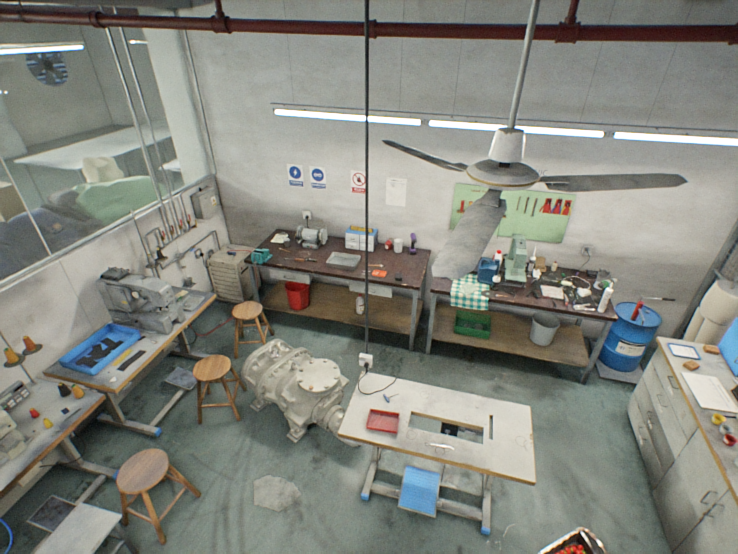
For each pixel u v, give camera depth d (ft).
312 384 10.140
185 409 11.848
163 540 8.838
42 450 8.022
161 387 12.530
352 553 8.764
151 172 11.999
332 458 10.594
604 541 9.056
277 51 12.212
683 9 9.453
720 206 11.390
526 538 9.068
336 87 12.317
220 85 13.235
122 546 8.255
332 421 10.657
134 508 9.517
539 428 11.454
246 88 13.062
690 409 8.576
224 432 11.214
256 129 13.725
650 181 4.905
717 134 8.293
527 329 14.047
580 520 9.412
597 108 10.882
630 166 11.417
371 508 9.548
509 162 4.477
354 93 12.274
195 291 12.559
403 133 12.527
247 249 15.886
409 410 8.882
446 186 13.068
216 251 15.911
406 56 11.385
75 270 10.311
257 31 6.877
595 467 10.507
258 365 11.538
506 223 13.151
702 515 7.864
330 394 10.710
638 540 9.093
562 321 14.631
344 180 13.883
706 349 9.870
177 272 13.934
